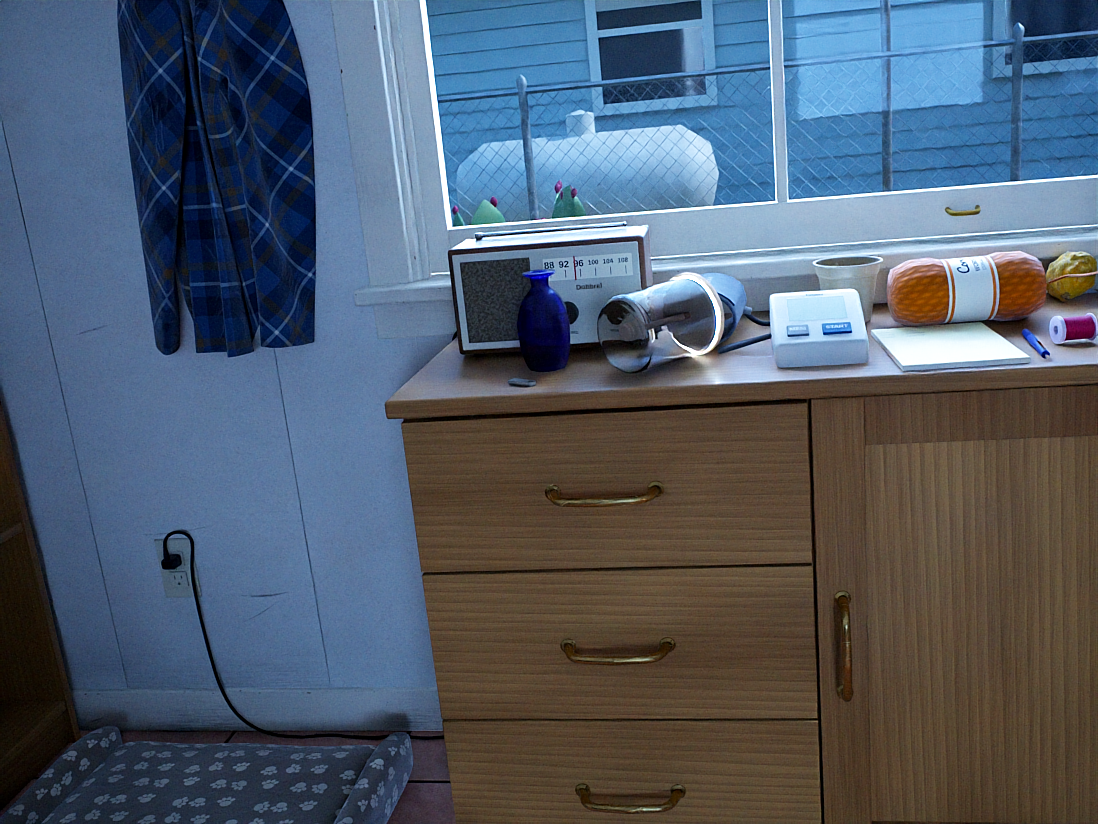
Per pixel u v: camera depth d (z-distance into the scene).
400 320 1.760
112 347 1.868
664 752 1.425
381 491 1.868
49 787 1.762
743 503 1.313
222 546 1.945
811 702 1.373
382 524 1.885
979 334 1.347
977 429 1.246
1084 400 1.219
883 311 1.568
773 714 1.386
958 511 1.284
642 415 1.301
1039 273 1.389
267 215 1.677
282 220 1.729
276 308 1.705
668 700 1.403
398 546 1.892
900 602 1.327
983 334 1.345
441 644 1.430
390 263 1.735
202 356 1.848
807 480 1.293
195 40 1.585
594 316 1.471
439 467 1.360
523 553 1.375
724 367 1.336
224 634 1.996
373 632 1.948
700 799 1.436
